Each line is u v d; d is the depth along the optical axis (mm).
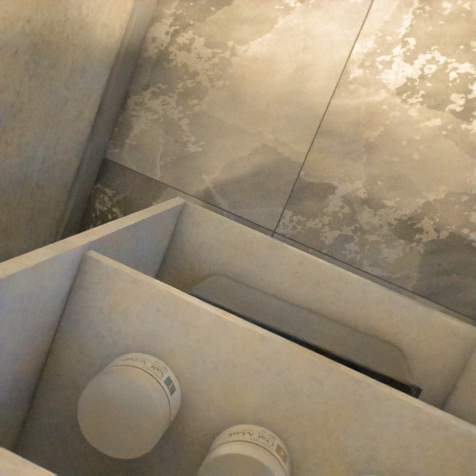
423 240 1116
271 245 1049
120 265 711
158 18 1142
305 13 1092
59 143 1034
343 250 1146
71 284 712
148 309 702
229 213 1176
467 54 1053
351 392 672
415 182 1102
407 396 673
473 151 1076
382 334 1037
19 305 601
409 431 667
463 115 1069
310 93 1112
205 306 693
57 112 983
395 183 1109
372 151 1108
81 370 730
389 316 1030
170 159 1181
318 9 1087
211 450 669
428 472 670
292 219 1155
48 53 885
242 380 694
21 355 660
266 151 1144
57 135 1015
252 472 638
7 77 816
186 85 1152
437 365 1028
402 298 1022
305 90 1113
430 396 1039
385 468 679
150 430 652
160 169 1188
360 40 1082
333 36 1089
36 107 916
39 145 973
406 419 665
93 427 664
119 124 1189
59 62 924
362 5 1072
